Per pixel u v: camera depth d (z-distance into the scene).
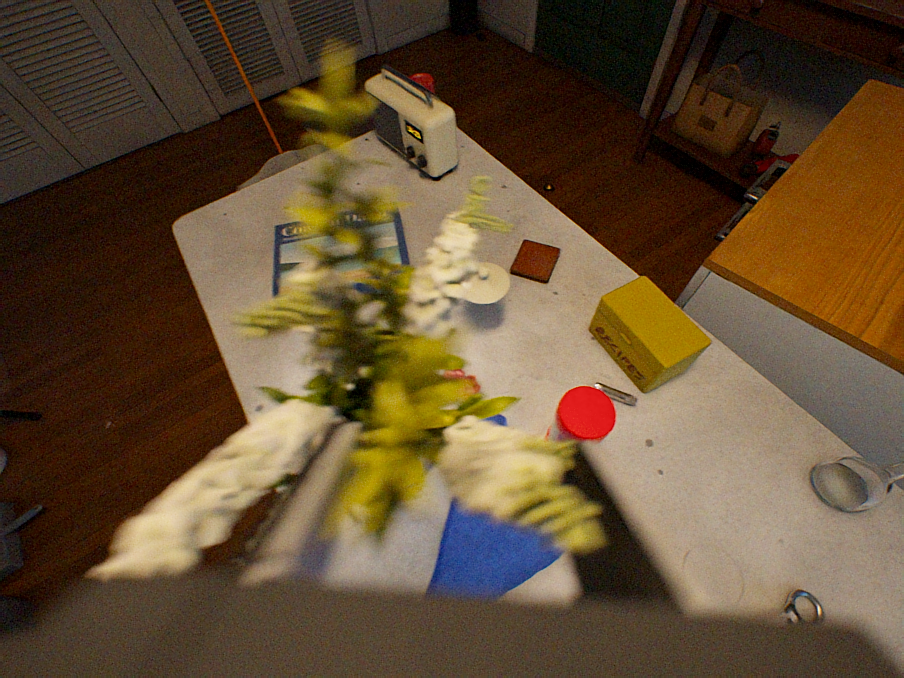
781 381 0.786
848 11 1.138
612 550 0.074
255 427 0.161
